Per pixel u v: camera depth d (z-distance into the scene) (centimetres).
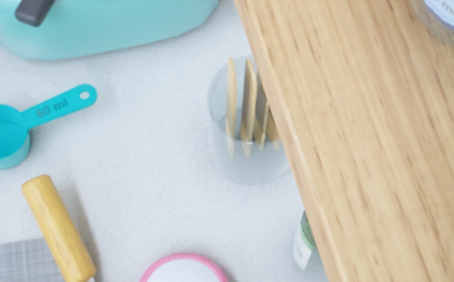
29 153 73.6
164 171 73.1
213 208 71.9
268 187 72.7
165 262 68.0
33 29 70.1
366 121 28.2
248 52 77.6
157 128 74.7
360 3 30.0
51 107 71.7
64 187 72.5
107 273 69.7
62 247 67.3
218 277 67.6
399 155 27.8
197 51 77.6
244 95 65.5
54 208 67.7
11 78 76.4
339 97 28.6
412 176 27.5
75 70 76.7
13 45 73.3
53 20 69.4
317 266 70.1
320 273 69.9
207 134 74.5
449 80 28.9
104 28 71.8
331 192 27.3
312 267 70.1
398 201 27.2
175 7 71.6
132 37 74.4
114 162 73.4
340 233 26.8
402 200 27.2
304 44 29.3
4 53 77.3
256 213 71.8
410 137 28.0
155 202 72.1
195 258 68.1
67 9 68.6
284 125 28.8
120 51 77.5
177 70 76.8
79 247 67.7
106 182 72.7
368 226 26.9
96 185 72.6
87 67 76.9
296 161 28.4
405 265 26.4
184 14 73.5
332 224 26.9
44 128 74.6
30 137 74.2
